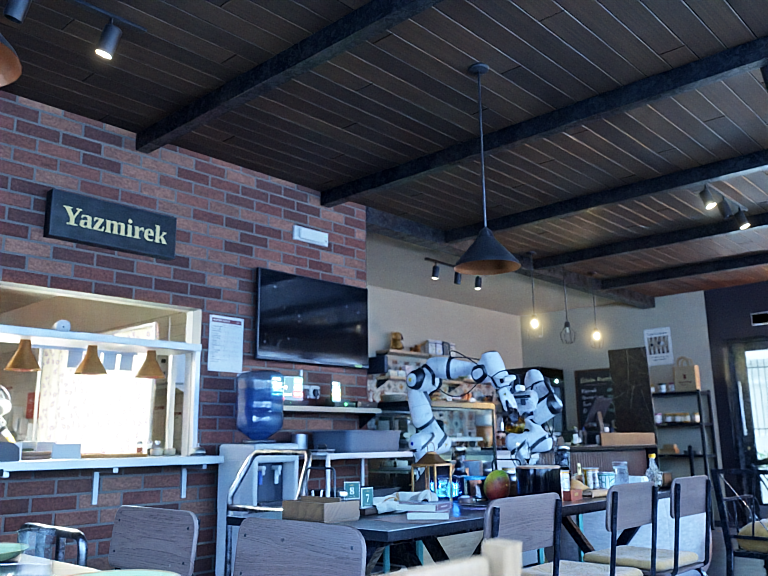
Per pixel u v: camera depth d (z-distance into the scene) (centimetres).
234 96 349.2
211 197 444.3
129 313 735.0
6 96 363.1
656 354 903.3
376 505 250.5
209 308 431.4
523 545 215.0
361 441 442.8
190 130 385.4
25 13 272.6
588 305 967.7
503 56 335.8
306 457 333.2
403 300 863.4
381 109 387.5
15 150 362.6
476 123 406.2
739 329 842.7
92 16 300.5
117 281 391.5
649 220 591.9
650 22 310.3
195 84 358.0
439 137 424.2
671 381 886.8
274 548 157.5
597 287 804.8
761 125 414.6
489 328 985.3
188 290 423.0
